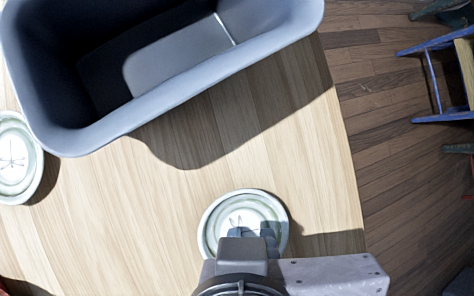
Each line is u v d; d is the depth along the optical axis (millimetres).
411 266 1484
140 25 290
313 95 344
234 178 318
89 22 224
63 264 266
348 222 356
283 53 336
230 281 160
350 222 357
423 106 1507
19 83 143
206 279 181
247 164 322
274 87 332
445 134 1567
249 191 297
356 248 360
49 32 196
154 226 295
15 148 248
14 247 250
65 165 272
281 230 312
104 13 226
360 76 1379
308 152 341
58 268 264
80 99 236
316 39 348
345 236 355
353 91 1364
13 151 248
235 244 190
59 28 203
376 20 1427
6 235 247
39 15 169
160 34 296
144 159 295
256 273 169
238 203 308
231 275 167
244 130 322
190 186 306
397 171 1436
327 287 169
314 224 343
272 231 284
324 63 350
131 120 161
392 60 1446
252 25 269
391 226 1426
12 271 246
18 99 140
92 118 253
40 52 178
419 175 1488
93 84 278
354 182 358
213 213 297
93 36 251
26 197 238
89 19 219
